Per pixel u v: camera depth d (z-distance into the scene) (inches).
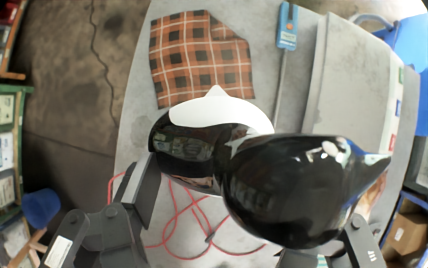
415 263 44.77
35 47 45.74
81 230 2.82
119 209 3.18
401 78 15.27
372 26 47.92
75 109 49.21
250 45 16.26
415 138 53.59
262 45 16.28
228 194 2.09
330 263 2.90
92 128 50.10
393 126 16.07
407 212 51.72
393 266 50.75
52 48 46.30
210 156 3.17
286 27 15.33
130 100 16.59
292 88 16.83
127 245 2.51
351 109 14.59
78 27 45.94
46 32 45.32
